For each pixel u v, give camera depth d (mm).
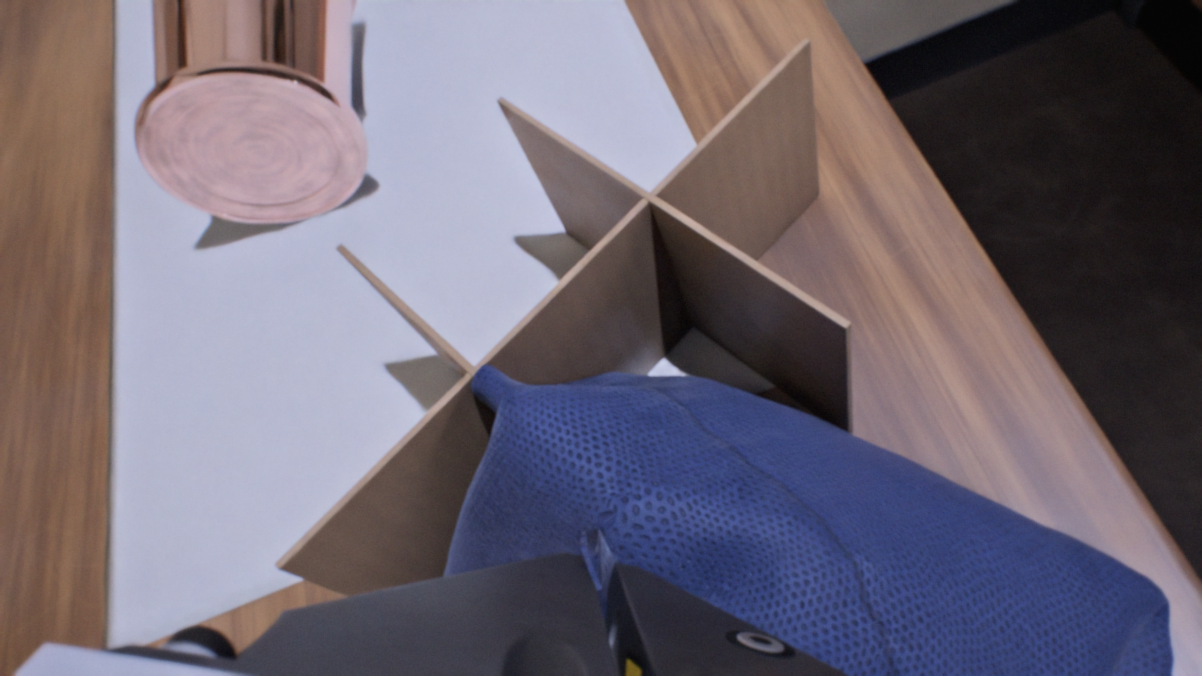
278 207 337
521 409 192
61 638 284
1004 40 1389
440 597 91
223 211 333
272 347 319
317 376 308
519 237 314
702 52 335
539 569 113
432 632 80
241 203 332
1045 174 1285
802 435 210
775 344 230
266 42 297
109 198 386
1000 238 1254
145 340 338
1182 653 204
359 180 333
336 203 342
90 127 414
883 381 253
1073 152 1290
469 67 365
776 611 166
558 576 111
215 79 280
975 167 1321
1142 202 1225
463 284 310
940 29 1334
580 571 116
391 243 329
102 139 408
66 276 368
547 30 363
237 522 287
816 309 191
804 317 200
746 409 214
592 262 215
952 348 253
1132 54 1344
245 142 307
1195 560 1001
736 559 174
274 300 330
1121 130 1287
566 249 306
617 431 190
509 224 318
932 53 1369
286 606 269
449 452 218
